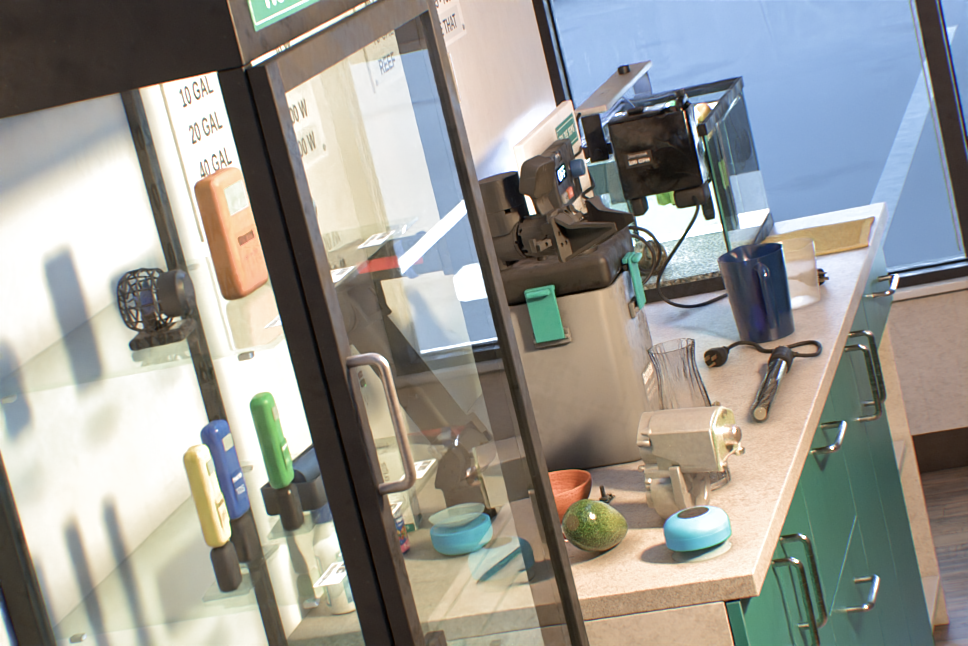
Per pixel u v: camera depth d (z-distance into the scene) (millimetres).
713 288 4633
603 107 4594
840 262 4621
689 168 4487
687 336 4348
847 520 4033
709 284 4633
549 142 4249
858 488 4206
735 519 3304
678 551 3232
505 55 4865
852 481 4156
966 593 5381
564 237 3276
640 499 3490
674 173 4496
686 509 3220
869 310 4725
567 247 3279
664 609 3127
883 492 4486
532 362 3669
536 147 4159
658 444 3304
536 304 3626
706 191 4523
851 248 4700
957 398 6184
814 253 4719
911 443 5155
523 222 3338
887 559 4390
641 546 3288
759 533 3225
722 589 3101
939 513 5926
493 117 4702
